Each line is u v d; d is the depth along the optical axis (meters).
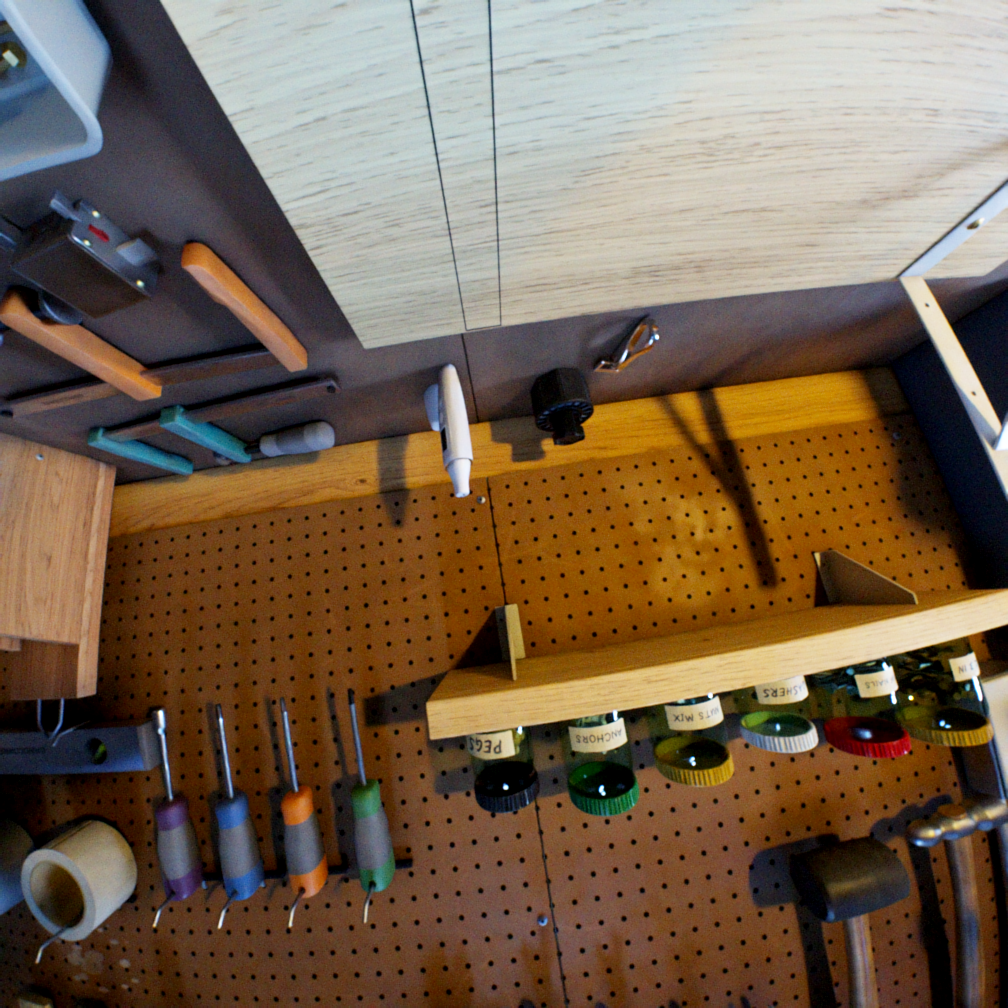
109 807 0.367
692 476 0.436
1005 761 0.304
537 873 0.342
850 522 0.415
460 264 0.218
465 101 0.140
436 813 0.359
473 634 0.402
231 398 0.336
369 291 0.227
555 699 0.276
